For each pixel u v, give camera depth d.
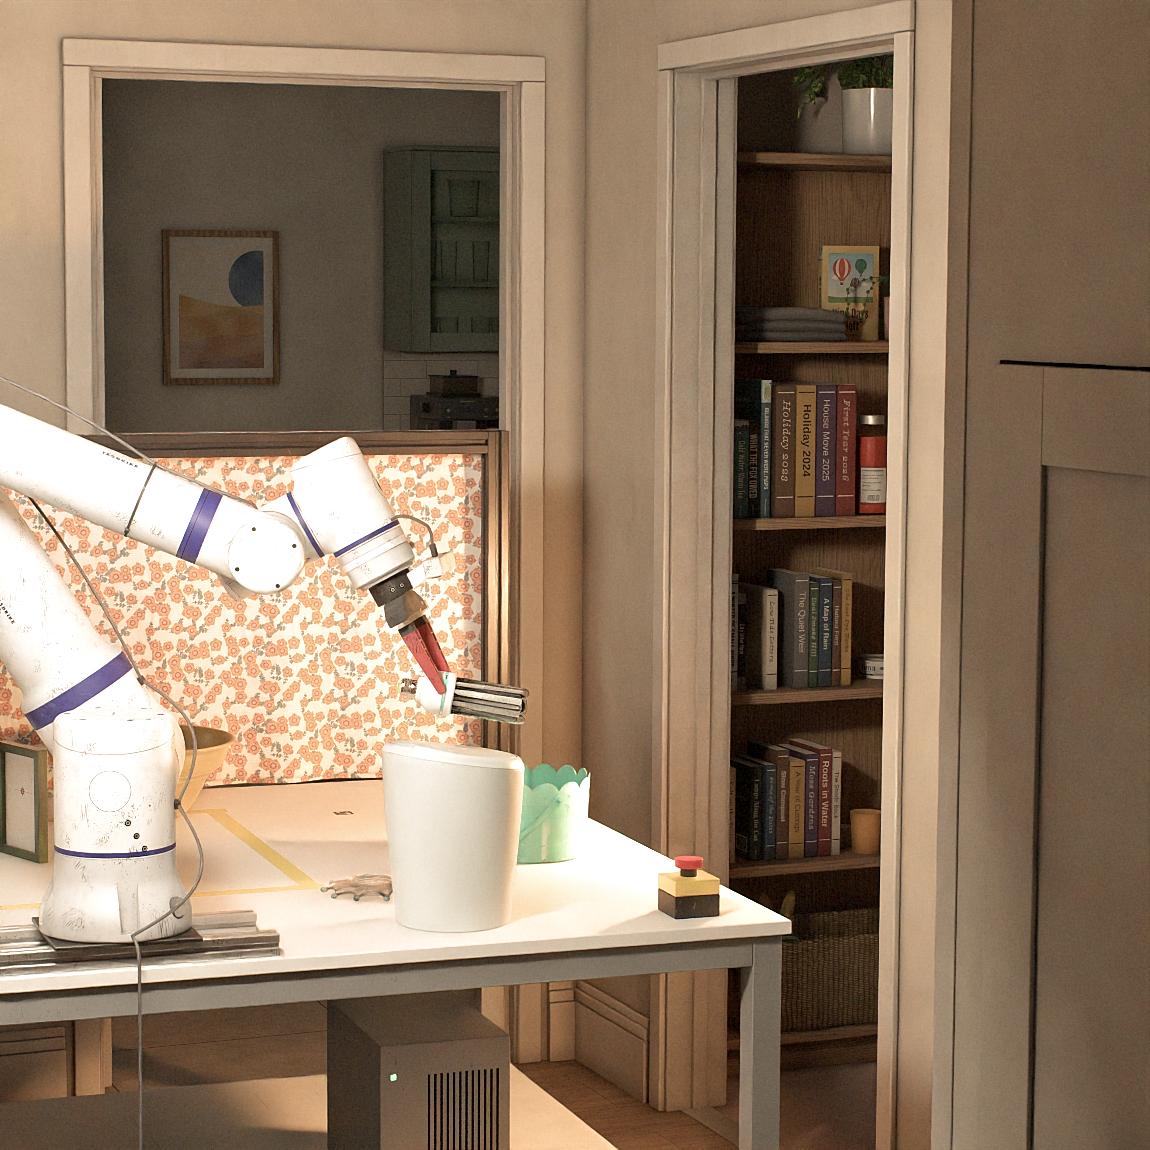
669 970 4.013
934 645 4.707
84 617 3.942
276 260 10.274
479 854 3.955
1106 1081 2.596
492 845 3.963
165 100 10.089
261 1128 4.823
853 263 6.088
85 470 3.749
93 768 3.727
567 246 5.989
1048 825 2.672
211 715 5.109
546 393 6.002
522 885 4.285
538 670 6.038
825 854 6.059
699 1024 5.756
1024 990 2.710
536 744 6.052
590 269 5.977
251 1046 6.237
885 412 6.268
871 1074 6.044
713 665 5.707
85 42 5.554
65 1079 5.726
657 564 5.679
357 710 5.197
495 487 5.178
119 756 3.727
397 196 10.280
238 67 5.673
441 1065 4.428
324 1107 4.948
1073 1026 2.644
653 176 5.670
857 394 6.238
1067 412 2.608
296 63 5.717
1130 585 2.535
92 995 3.741
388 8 5.794
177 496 3.769
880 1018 4.890
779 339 5.906
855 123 5.972
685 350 5.620
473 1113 4.452
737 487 5.872
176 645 5.067
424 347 10.199
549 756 6.081
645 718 5.792
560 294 5.993
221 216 10.204
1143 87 2.495
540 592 6.023
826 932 6.298
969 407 2.784
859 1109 5.786
